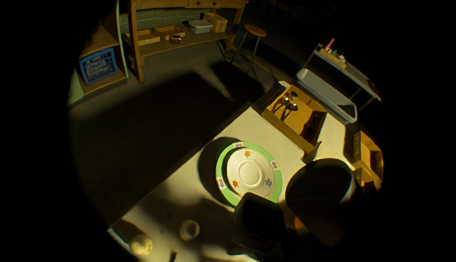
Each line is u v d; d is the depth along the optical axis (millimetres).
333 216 89
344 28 6691
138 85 1468
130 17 1010
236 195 355
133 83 1464
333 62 1223
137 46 1206
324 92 1092
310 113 739
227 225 332
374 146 692
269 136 555
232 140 492
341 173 104
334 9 6431
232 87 1928
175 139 1227
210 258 278
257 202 143
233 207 344
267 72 2507
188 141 1252
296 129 623
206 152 436
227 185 363
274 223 126
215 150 449
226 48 2513
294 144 569
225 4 1683
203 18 2137
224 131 505
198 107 1529
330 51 1320
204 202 350
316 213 93
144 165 1021
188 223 255
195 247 285
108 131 1078
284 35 4693
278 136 569
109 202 800
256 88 2086
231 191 356
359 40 6344
